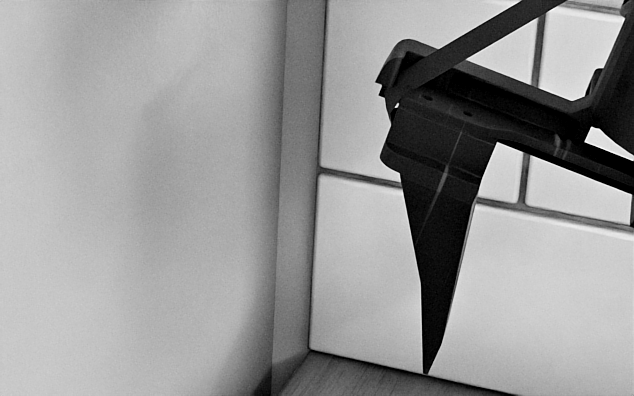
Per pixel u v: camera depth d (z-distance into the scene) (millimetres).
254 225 801
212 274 757
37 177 569
